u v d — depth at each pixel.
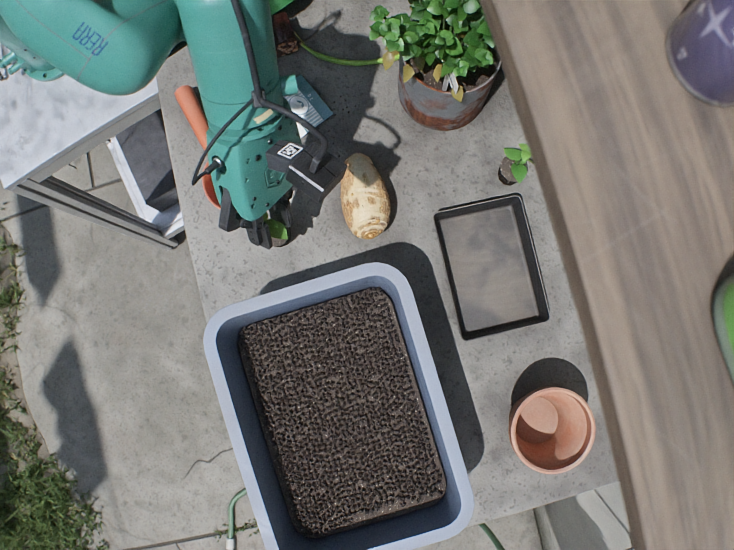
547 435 0.715
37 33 0.355
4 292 1.586
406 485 0.658
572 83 0.261
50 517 1.516
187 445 1.558
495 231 0.737
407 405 0.662
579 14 0.264
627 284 0.254
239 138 0.495
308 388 0.667
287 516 0.655
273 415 0.660
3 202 1.614
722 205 0.256
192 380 1.572
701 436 0.248
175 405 1.567
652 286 0.254
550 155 0.258
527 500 0.715
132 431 1.561
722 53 0.223
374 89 0.755
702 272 0.254
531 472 0.717
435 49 0.579
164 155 1.363
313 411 0.665
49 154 0.831
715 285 0.254
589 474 0.717
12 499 1.498
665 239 0.255
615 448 0.262
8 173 0.830
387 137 0.750
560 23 0.263
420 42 0.566
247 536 1.538
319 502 0.657
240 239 0.741
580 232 0.256
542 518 1.453
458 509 0.605
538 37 0.263
